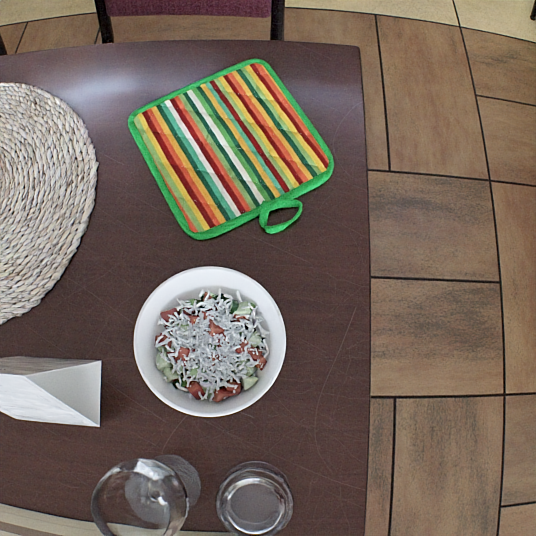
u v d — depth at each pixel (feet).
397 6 5.387
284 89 2.185
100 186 2.086
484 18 5.399
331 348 1.927
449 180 4.802
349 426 1.854
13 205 2.043
